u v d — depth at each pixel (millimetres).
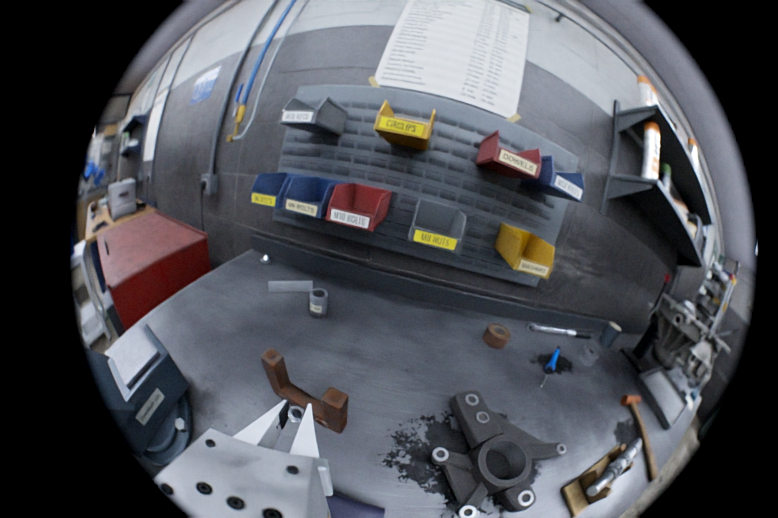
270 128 497
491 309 646
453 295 634
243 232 628
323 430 214
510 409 313
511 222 560
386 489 149
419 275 644
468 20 340
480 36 365
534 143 475
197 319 270
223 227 625
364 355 387
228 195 578
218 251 666
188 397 129
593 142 450
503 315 653
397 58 418
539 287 638
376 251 625
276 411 118
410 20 355
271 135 506
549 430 253
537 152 365
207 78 360
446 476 167
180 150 490
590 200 521
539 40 339
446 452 198
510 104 450
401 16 347
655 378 325
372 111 475
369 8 333
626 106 359
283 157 523
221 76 379
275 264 593
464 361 434
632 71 236
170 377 99
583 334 592
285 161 522
